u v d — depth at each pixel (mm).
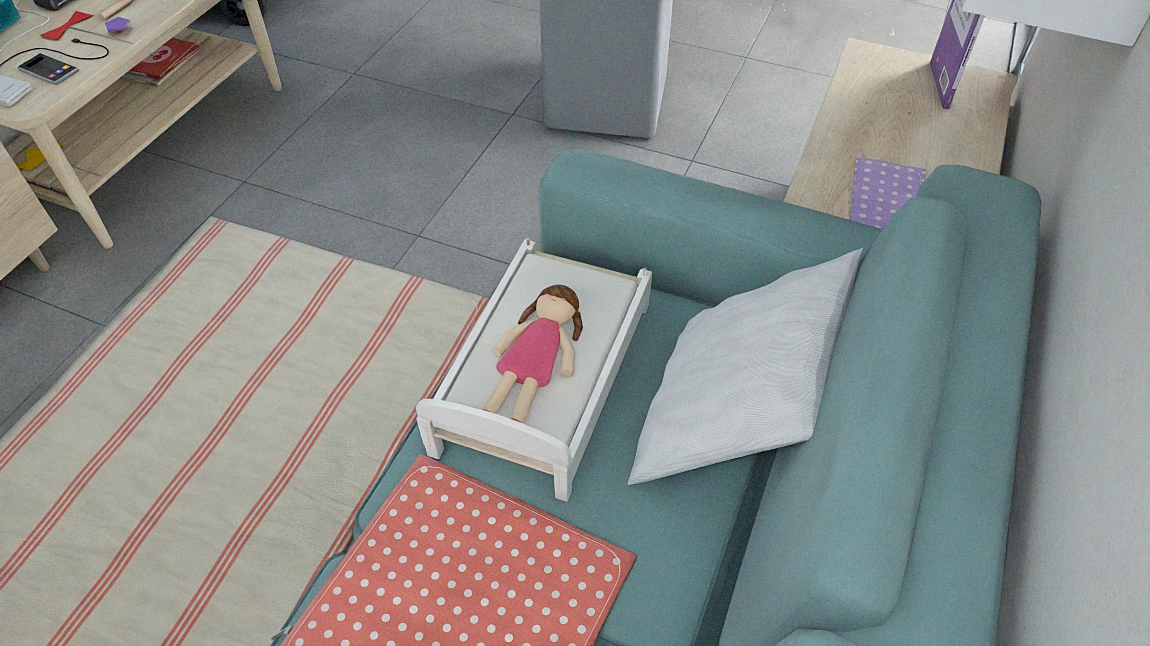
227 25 3057
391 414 1952
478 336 1430
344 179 2499
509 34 2993
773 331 1227
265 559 1727
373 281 2220
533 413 1321
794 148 2571
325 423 1942
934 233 1156
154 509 1805
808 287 1276
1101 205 1096
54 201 2248
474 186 2472
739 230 1498
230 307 2173
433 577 1249
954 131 1886
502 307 1461
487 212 2401
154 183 2499
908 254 1136
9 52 2137
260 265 2264
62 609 1664
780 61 2870
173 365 2054
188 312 2161
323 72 2856
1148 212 914
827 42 2944
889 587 853
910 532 904
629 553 1270
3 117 1959
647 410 1440
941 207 1192
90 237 2354
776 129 2631
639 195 1554
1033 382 1151
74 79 2054
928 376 1010
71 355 2085
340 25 3045
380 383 2010
